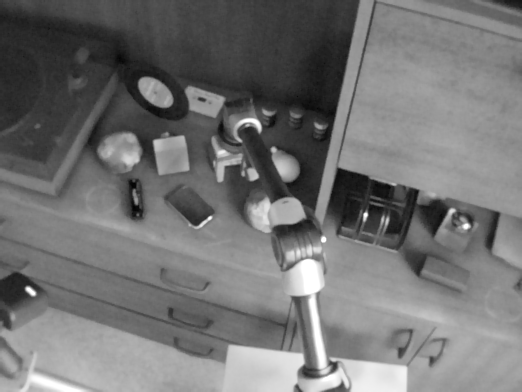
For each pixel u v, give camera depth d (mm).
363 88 959
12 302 751
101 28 1533
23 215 1447
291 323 1496
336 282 1312
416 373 1523
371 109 990
